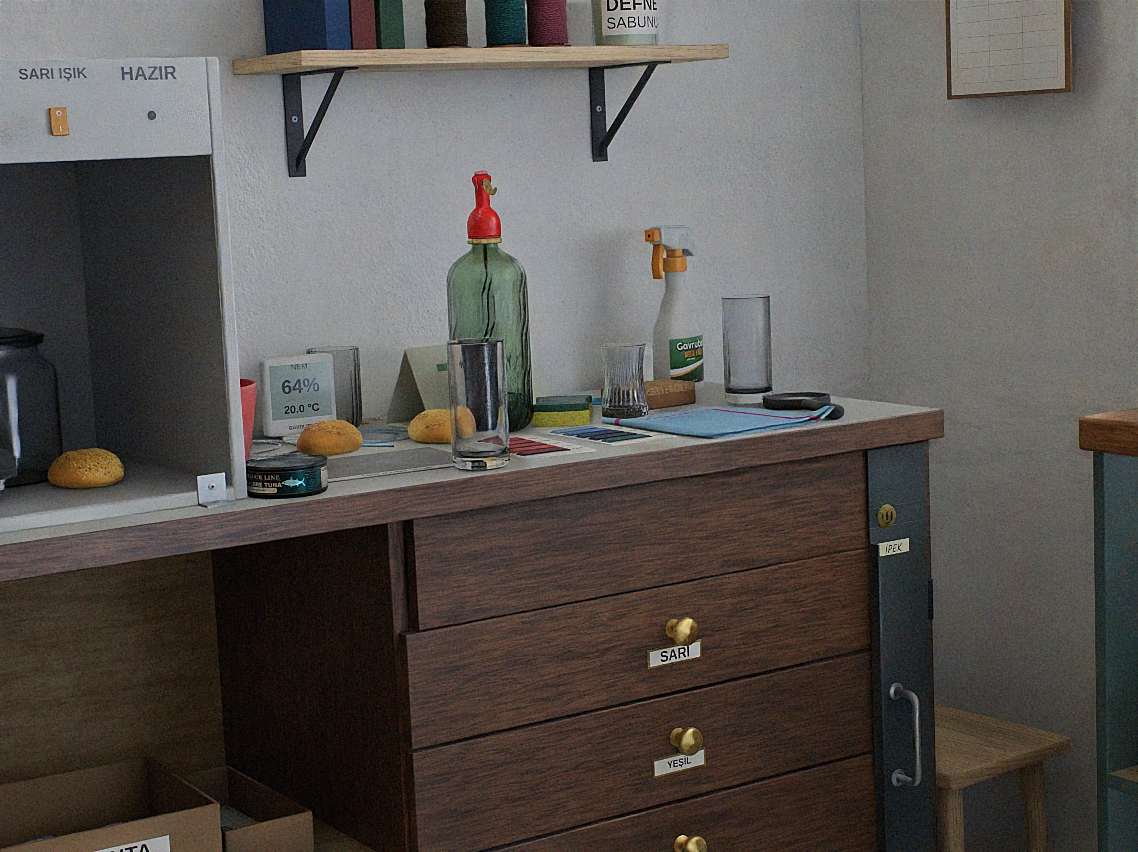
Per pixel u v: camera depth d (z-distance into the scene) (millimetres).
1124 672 2465
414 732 2185
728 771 2423
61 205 2351
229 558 2529
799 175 3050
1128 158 2687
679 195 2935
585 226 2852
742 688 2423
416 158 2699
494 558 2220
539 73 2790
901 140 3041
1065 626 2873
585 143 2840
